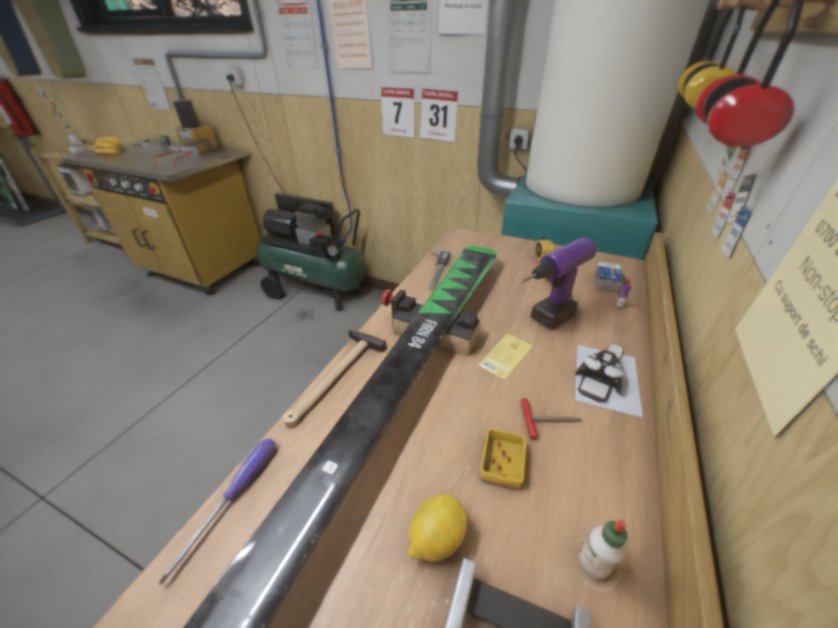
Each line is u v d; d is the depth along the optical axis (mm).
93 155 2400
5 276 2902
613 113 1165
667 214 1263
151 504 1493
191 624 428
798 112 573
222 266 2658
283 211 2391
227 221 2607
